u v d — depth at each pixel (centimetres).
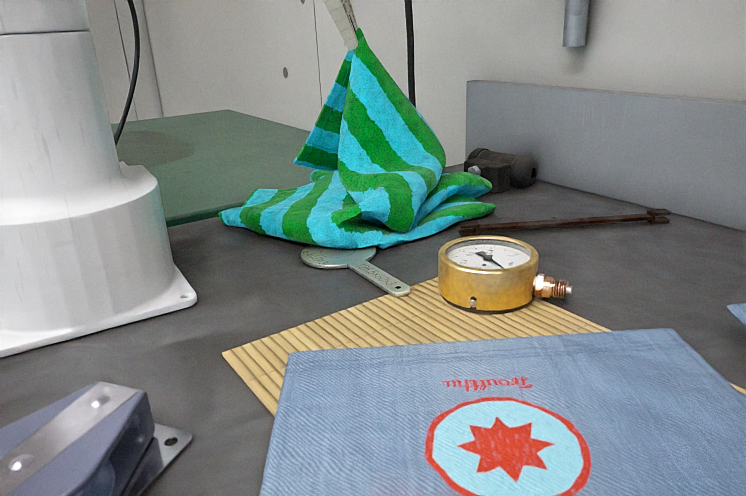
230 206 61.7
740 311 31.1
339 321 35.2
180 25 165.4
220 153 86.9
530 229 49.3
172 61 181.0
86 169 34.9
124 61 195.5
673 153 49.8
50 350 34.0
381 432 25.2
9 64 31.1
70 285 34.0
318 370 29.9
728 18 46.2
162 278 39.0
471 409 26.4
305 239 46.2
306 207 50.8
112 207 34.4
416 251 45.8
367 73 53.3
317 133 59.1
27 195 33.7
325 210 48.9
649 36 52.0
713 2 46.9
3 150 32.7
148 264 37.4
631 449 23.6
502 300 34.6
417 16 77.9
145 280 37.3
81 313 34.8
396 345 31.9
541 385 27.9
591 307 35.9
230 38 136.0
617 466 22.7
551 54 61.3
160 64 193.8
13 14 30.5
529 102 61.8
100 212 33.9
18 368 32.3
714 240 45.2
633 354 30.0
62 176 34.0
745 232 46.4
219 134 102.4
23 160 32.9
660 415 25.4
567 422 25.3
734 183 46.2
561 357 30.0
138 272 36.7
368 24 87.9
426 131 54.9
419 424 25.6
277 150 87.1
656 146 51.0
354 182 50.8
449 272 35.5
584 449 23.7
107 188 36.3
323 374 29.5
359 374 29.4
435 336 33.1
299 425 25.9
